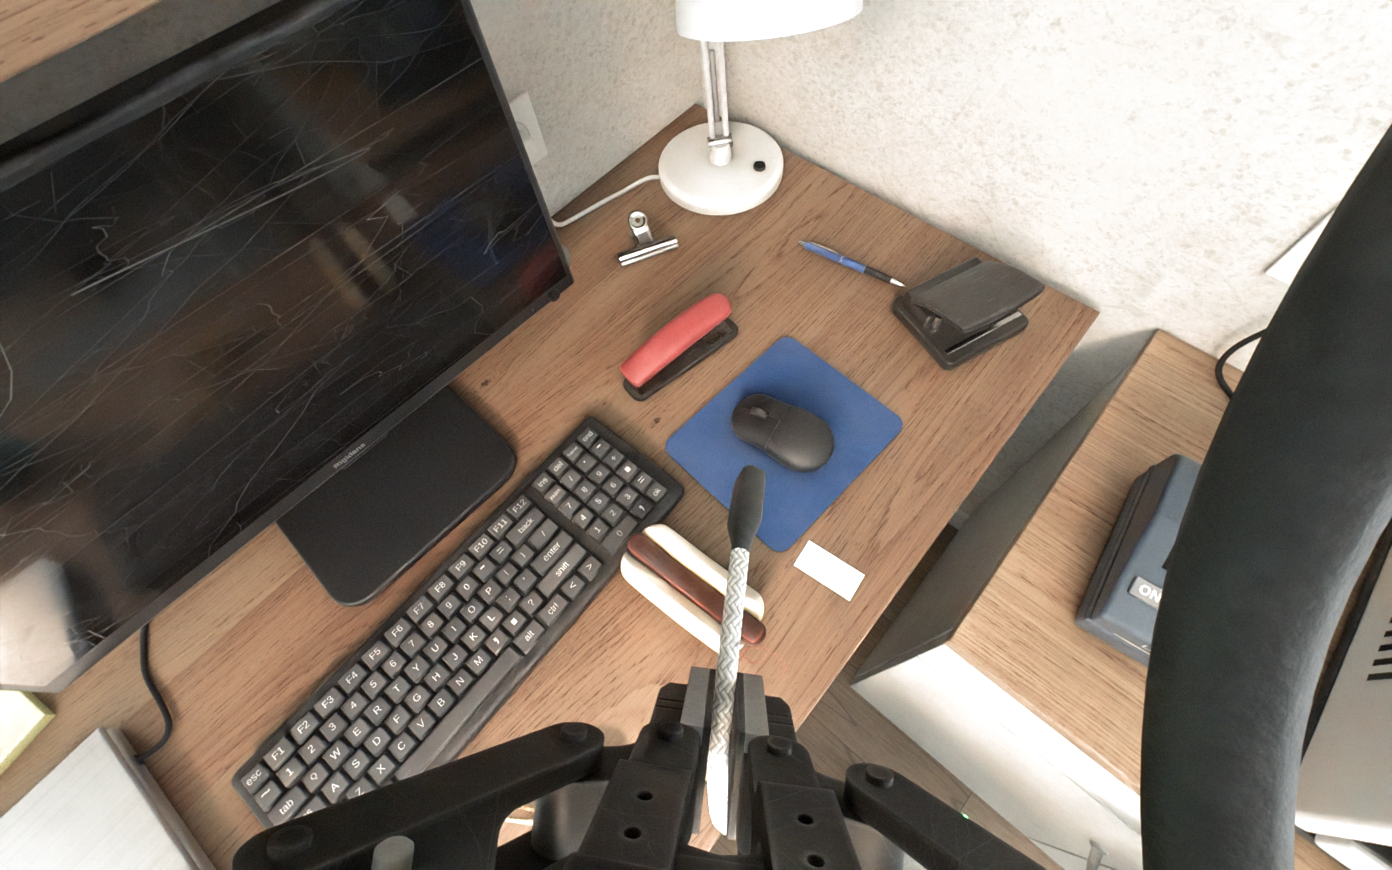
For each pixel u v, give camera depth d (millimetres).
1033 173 665
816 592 580
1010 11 570
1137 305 693
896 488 622
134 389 386
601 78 763
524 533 599
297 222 398
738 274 764
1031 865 95
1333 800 433
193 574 506
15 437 354
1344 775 439
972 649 549
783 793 98
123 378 377
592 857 76
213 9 451
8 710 564
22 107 407
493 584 578
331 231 418
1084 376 816
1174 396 651
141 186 327
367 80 378
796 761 118
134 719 563
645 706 543
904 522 606
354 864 82
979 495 1202
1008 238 745
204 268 374
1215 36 485
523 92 683
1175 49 508
